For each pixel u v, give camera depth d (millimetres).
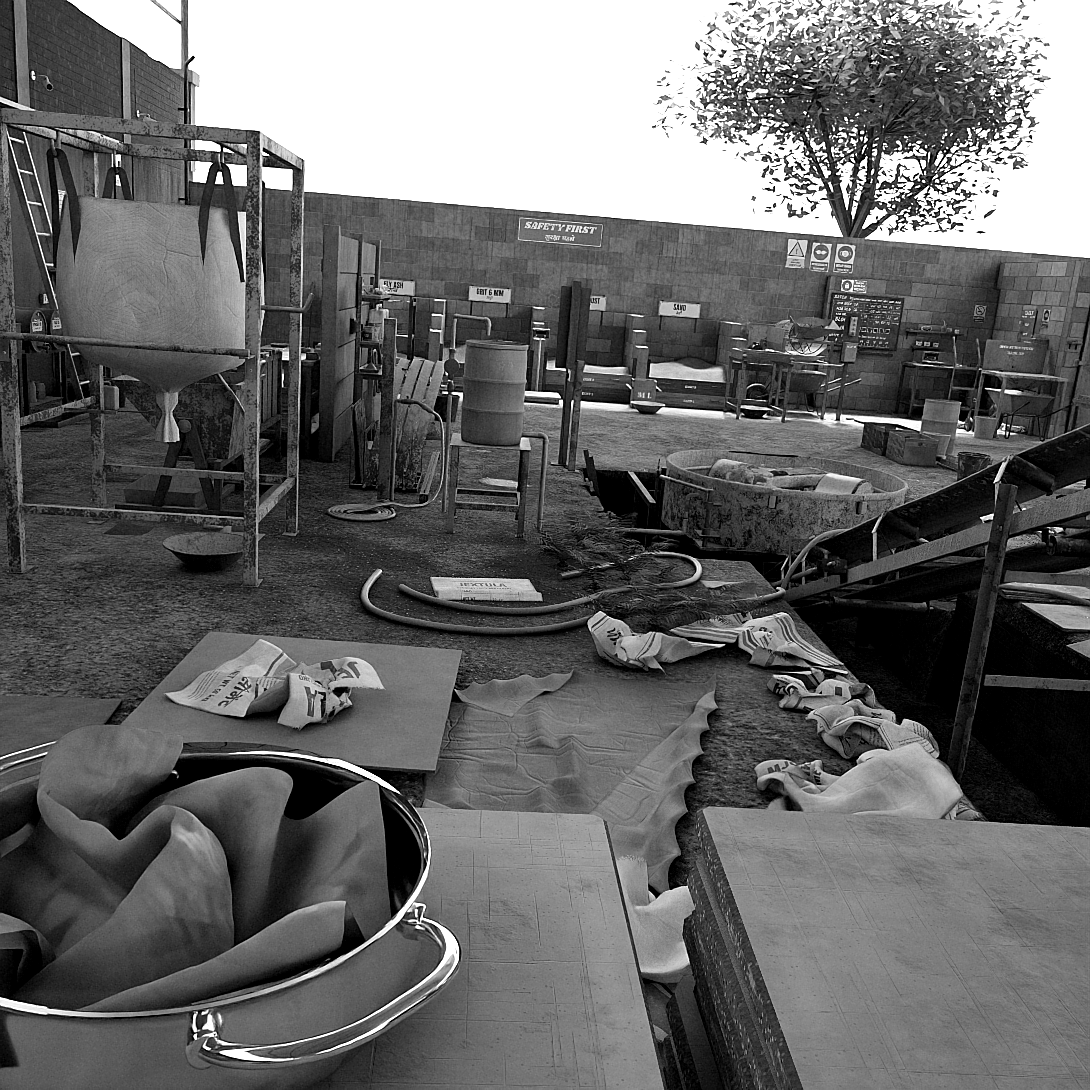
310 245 15642
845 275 16156
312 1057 414
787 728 3968
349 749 3345
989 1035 534
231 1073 440
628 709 4025
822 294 16210
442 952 481
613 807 3254
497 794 3279
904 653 7267
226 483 7286
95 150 5669
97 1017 416
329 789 648
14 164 9405
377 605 5032
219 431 6408
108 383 10497
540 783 3374
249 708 3487
